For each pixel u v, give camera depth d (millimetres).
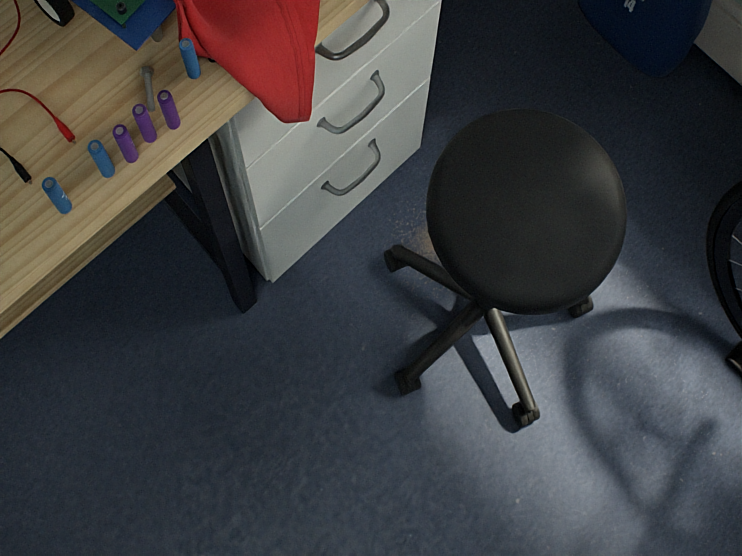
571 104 2074
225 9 1180
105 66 1176
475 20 2150
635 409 1837
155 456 1801
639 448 1810
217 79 1170
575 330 1893
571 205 1375
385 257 1917
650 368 1866
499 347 1784
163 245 1953
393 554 1740
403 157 1939
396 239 1960
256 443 1810
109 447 1806
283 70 1176
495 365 1867
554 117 1428
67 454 1801
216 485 1782
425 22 1519
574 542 1749
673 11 1886
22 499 1772
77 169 1126
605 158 1404
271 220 1620
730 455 1806
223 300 1912
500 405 1838
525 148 1407
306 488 1781
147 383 1851
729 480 1790
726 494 1781
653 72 2074
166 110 1100
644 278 1932
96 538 1748
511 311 1355
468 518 1763
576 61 2113
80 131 1144
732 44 2034
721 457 1805
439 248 1368
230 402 1838
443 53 2119
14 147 1136
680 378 1859
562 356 1874
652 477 1791
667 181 2010
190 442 1811
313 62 1208
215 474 1789
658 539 1751
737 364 1852
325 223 1856
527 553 1742
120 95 1161
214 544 1745
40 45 1186
